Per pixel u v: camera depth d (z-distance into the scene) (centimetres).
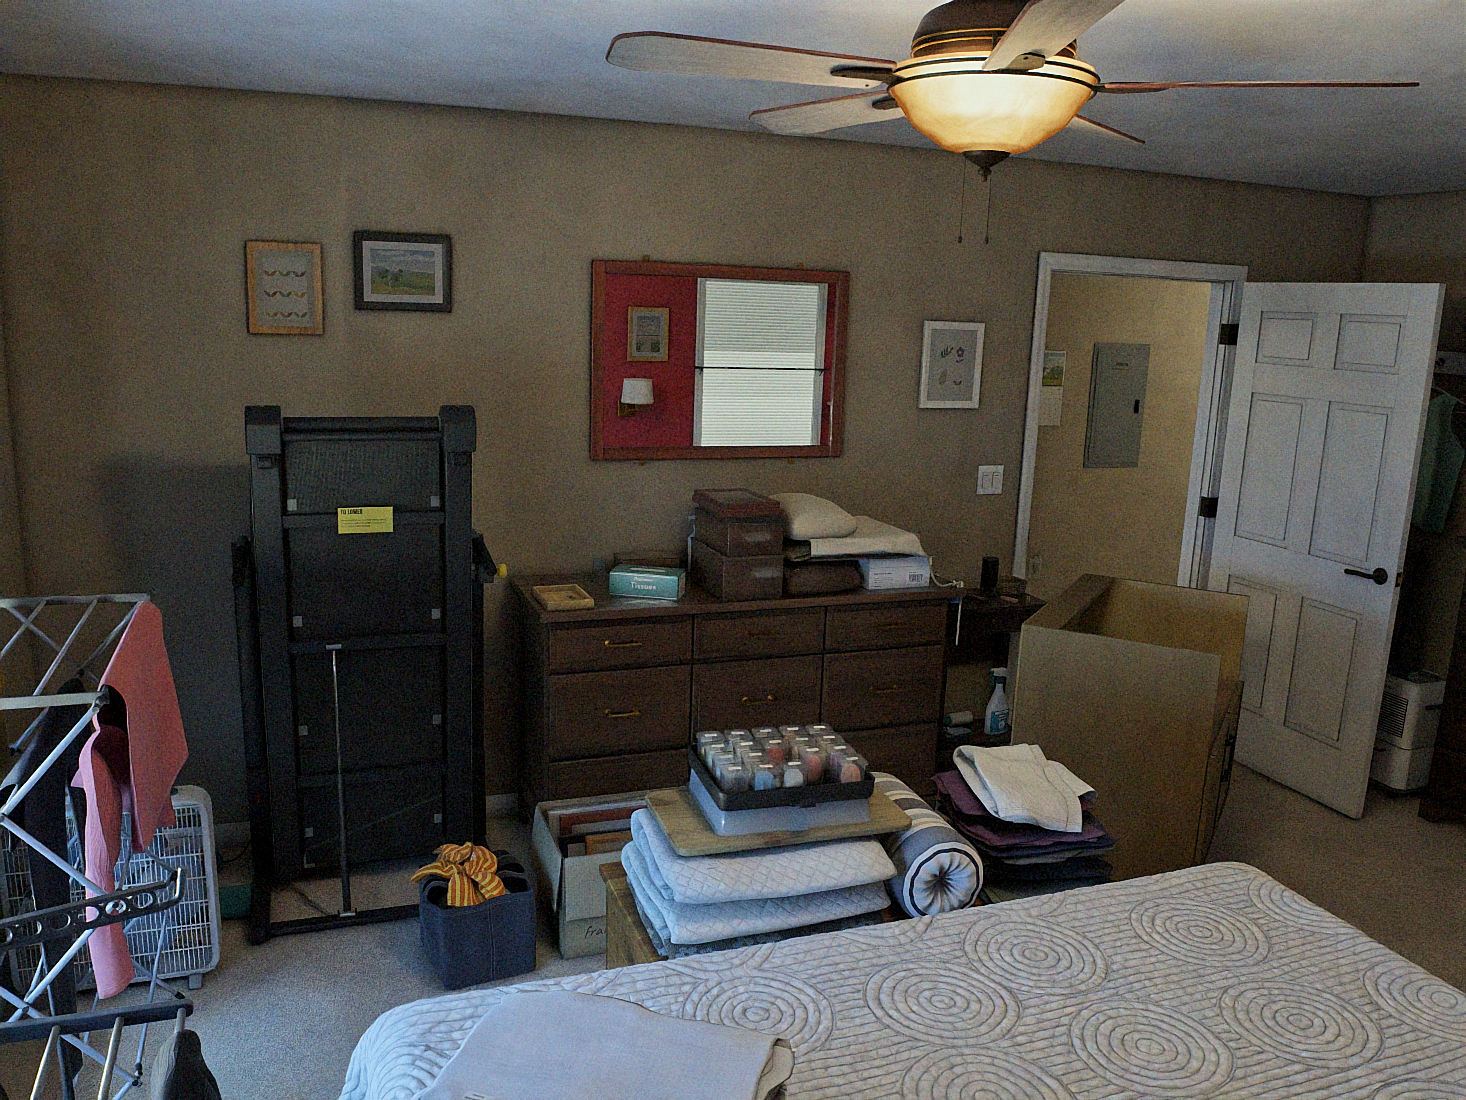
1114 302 670.3
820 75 183.1
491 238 377.1
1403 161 395.1
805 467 434.2
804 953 215.3
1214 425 498.7
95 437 348.6
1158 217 465.5
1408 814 446.7
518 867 338.0
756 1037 165.7
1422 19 215.3
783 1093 161.5
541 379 392.8
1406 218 486.5
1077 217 452.2
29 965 303.0
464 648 350.4
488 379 386.6
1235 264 484.0
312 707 342.7
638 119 381.3
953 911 232.8
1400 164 402.5
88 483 350.6
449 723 356.5
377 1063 184.6
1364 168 417.6
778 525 378.0
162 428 354.7
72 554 353.2
